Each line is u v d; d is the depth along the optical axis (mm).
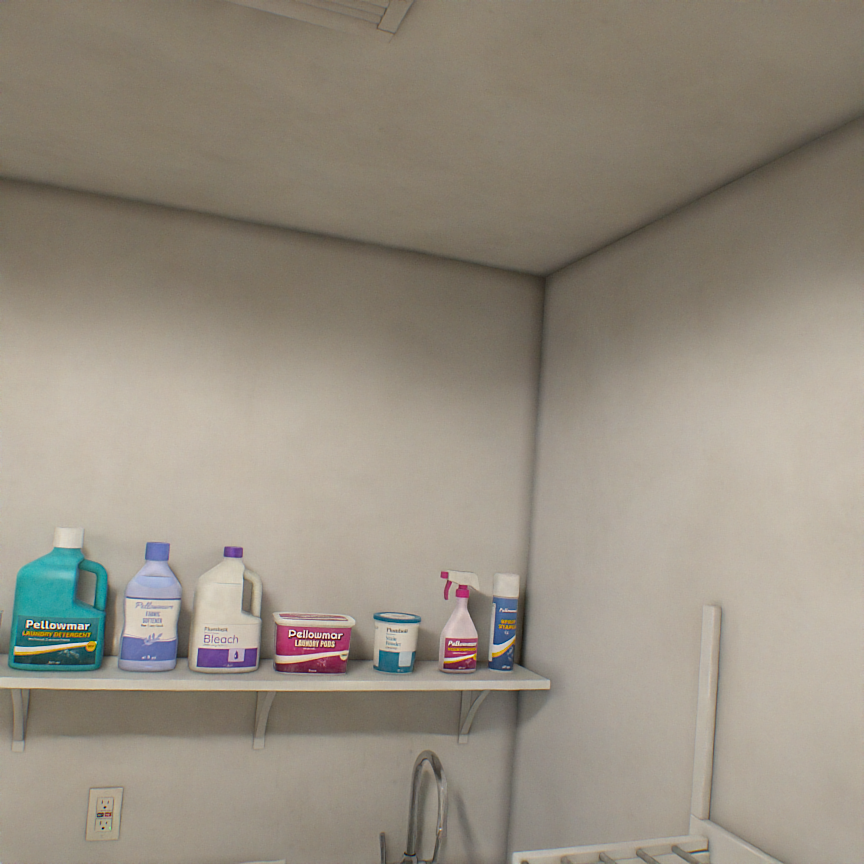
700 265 1546
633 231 1779
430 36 1091
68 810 1697
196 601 1684
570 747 1810
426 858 1969
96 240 1788
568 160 1447
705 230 1542
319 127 1392
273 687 1650
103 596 1632
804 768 1178
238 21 1086
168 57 1190
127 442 1787
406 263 2044
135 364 1803
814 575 1203
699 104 1211
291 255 1942
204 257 1869
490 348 2111
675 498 1548
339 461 1953
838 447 1186
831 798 1125
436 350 2058
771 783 1235
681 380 1568
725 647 1371
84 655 1580
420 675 1816
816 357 1245
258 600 1750
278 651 1719
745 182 1443
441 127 1359
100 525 1757
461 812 2008
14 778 1665
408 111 1311
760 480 1335
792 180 1330
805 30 1002
